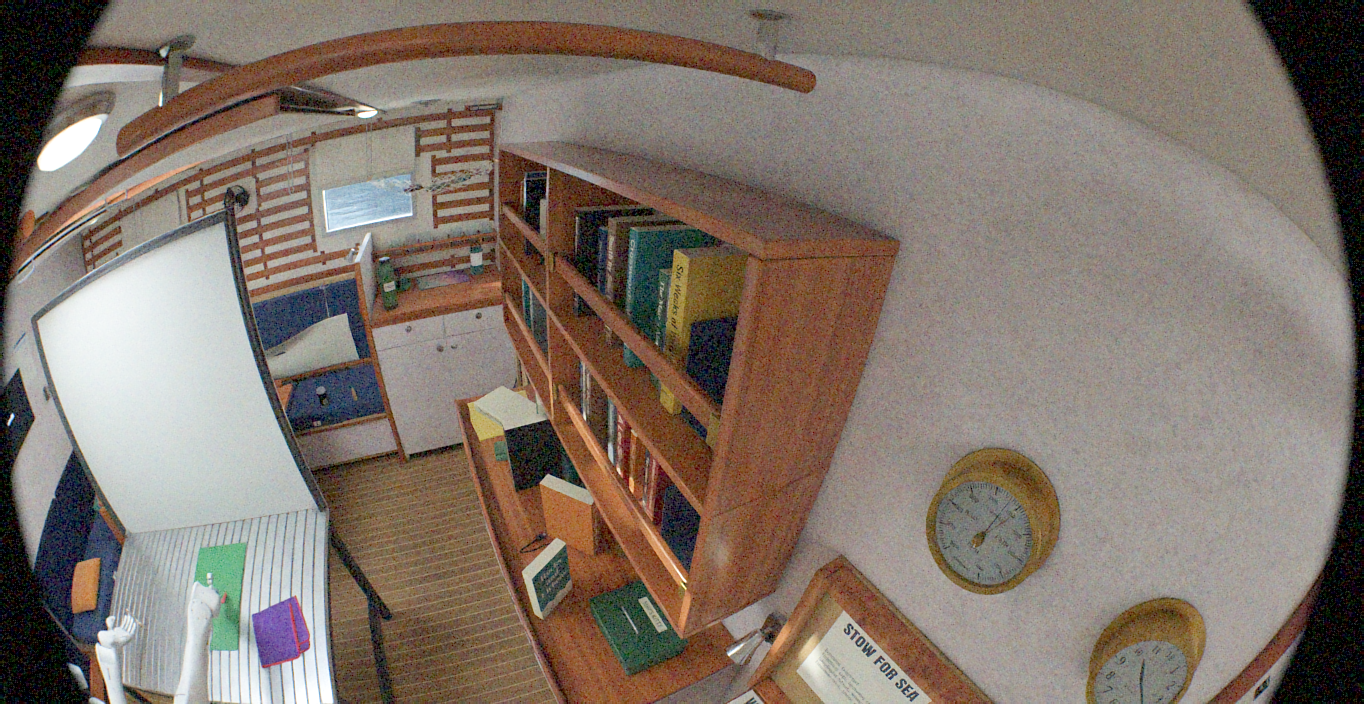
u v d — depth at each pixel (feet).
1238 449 0.433
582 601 3.318
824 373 1.612
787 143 1.852
